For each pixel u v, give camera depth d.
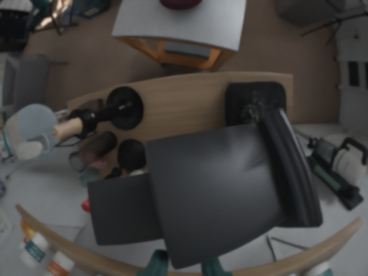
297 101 1.138
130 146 0.501
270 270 0.100
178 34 0.388
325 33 0.775
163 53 0.931
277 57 1.026
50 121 0.468
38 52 1.101
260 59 1.059
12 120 0.508
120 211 0.150
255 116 0.393
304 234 0.250
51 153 0.533
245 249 0.276
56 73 1.223
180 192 0.083
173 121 0.485
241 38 1.013
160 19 0.371
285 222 0.088
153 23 0.377
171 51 0.861
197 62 0.938
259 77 0.408
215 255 0.067
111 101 0.473
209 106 0.458
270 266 0.106
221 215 0.080
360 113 0.710
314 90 1.066
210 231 0.074
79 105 0.492
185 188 0.085
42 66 0.814
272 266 0.105
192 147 0.098
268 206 0.086
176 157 0.093
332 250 0.087
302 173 0.081
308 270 0.106
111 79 1.232
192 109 0.466
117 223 0.142
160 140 0.096
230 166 0.096
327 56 0.889
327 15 0.426
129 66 1.181
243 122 0.406
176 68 1.164
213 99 0.449
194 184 0.087
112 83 1.245
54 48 1.100
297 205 0.078
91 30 1.043
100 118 0.329
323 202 0.322
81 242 0.292
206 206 0.081
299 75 1.046
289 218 0.084
